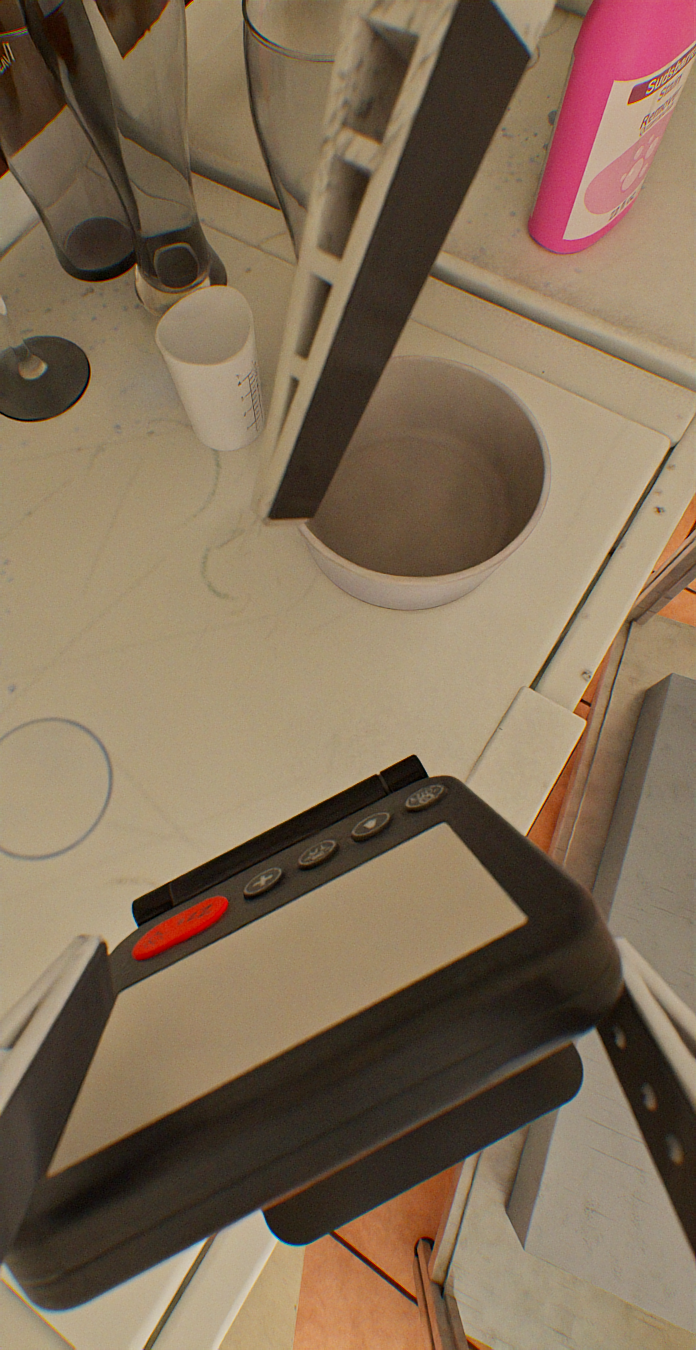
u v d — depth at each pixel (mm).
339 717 377
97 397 457
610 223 480
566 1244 831
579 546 405
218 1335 295
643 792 1005
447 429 420
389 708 377
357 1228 1051
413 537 404
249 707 381
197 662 391
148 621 401
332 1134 78
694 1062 76
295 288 95
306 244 92
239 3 584
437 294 482
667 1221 834
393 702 378
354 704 379
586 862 1071
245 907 134
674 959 929
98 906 349
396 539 404
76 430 449
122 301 484
